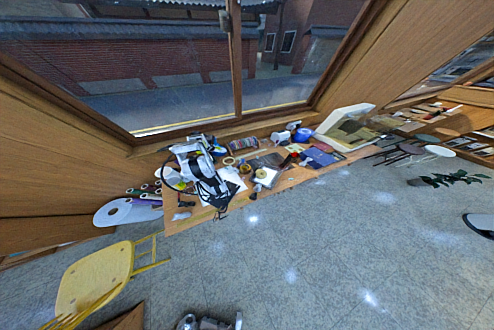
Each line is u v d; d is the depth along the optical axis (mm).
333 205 1300
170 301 829
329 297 830
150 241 1086
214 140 624
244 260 980
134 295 851
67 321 519
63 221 867
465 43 807
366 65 642
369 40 532
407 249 1015
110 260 703
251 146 841
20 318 786
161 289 870
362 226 1148
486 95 1422
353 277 899
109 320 775
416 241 1055
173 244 1067
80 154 490
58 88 343
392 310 786
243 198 568
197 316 781
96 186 725
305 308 798
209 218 505
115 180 741
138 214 939
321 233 1111
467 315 767
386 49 591
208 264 966
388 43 562
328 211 1255
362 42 552
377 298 824
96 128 466
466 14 578
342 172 1630
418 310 784
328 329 738
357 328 739
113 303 826
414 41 613
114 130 513
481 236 1074
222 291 858
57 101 361
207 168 248
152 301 830
